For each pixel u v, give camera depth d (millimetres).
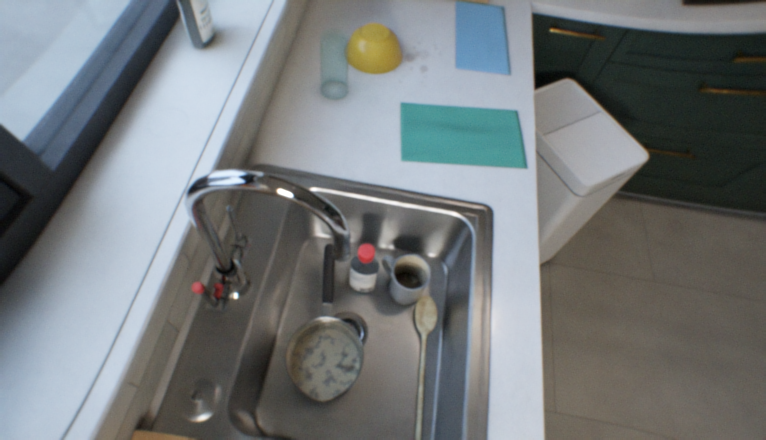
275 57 996
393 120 1016
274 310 881
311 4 1206
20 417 521
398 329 944
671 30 1298
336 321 880
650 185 1931
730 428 1618
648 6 1307
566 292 1826
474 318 789
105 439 580
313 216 980
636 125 1660
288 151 949
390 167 948
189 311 762
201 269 789
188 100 777
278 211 870
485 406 714
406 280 994
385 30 1075
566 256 1911
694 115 1594
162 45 877
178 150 721
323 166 936
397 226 967
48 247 622
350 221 981
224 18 894
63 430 515
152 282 607
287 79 1057
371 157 958
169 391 692
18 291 590
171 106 767
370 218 959
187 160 713
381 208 922
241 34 873
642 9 1299
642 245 1967
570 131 1323
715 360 1731
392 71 1097
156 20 810
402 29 1181
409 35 1170
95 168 693
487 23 1215
